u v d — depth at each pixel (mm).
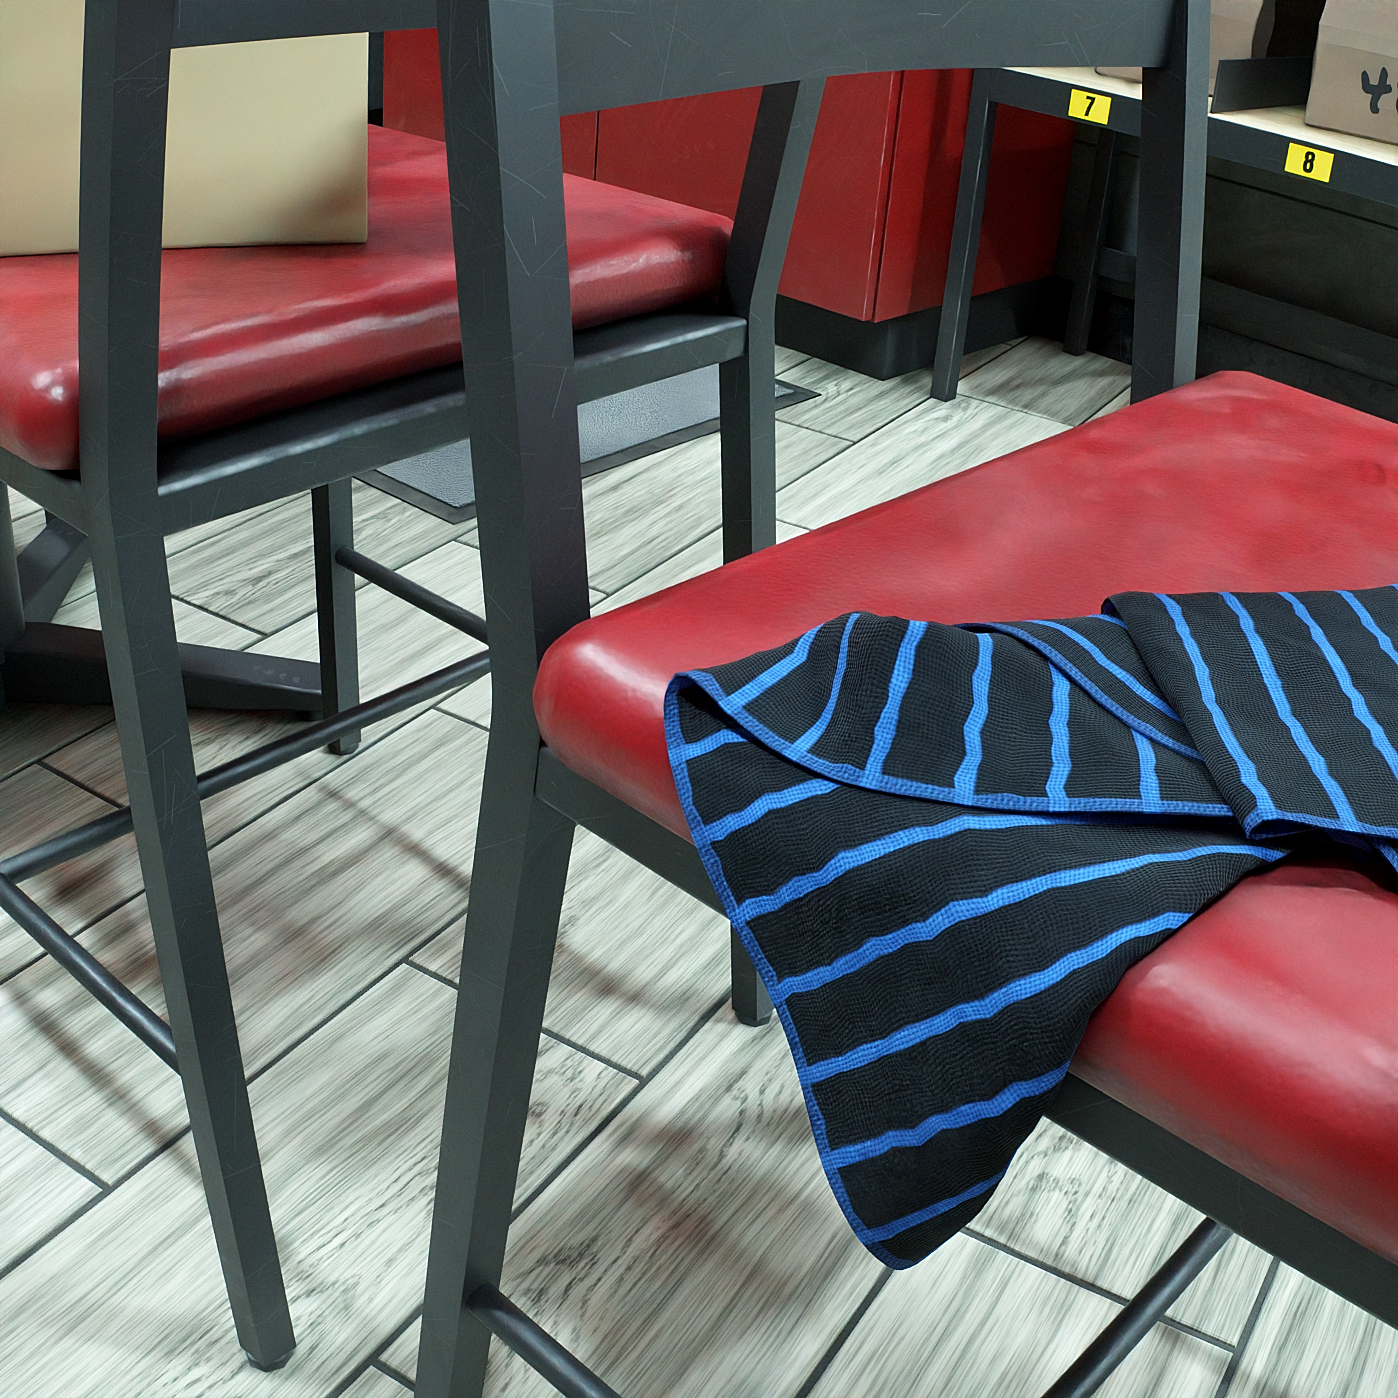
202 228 682
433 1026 966
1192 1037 302
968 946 329
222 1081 666
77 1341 741
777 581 437
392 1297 788
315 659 1335
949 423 1935
